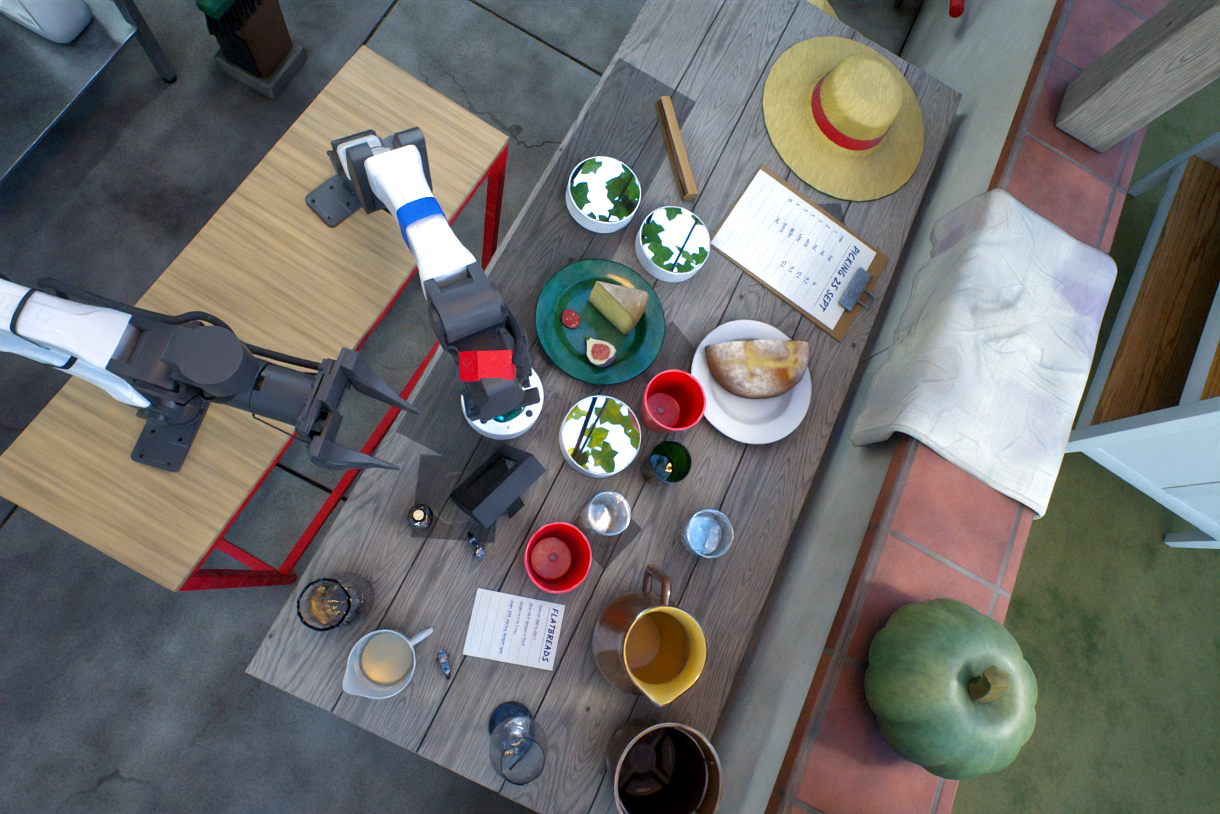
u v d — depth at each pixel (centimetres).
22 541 168.7
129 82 197.6
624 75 142.9
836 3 256.8
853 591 103.1
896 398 114.0
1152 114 120.1
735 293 137.2
